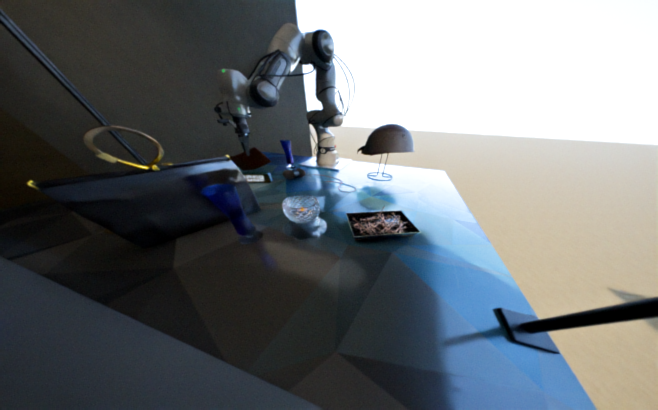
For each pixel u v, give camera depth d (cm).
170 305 28.9
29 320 12.9
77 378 8.7
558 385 21.9
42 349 9.9
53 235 43.0
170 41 86.5
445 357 24.0
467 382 21.8
